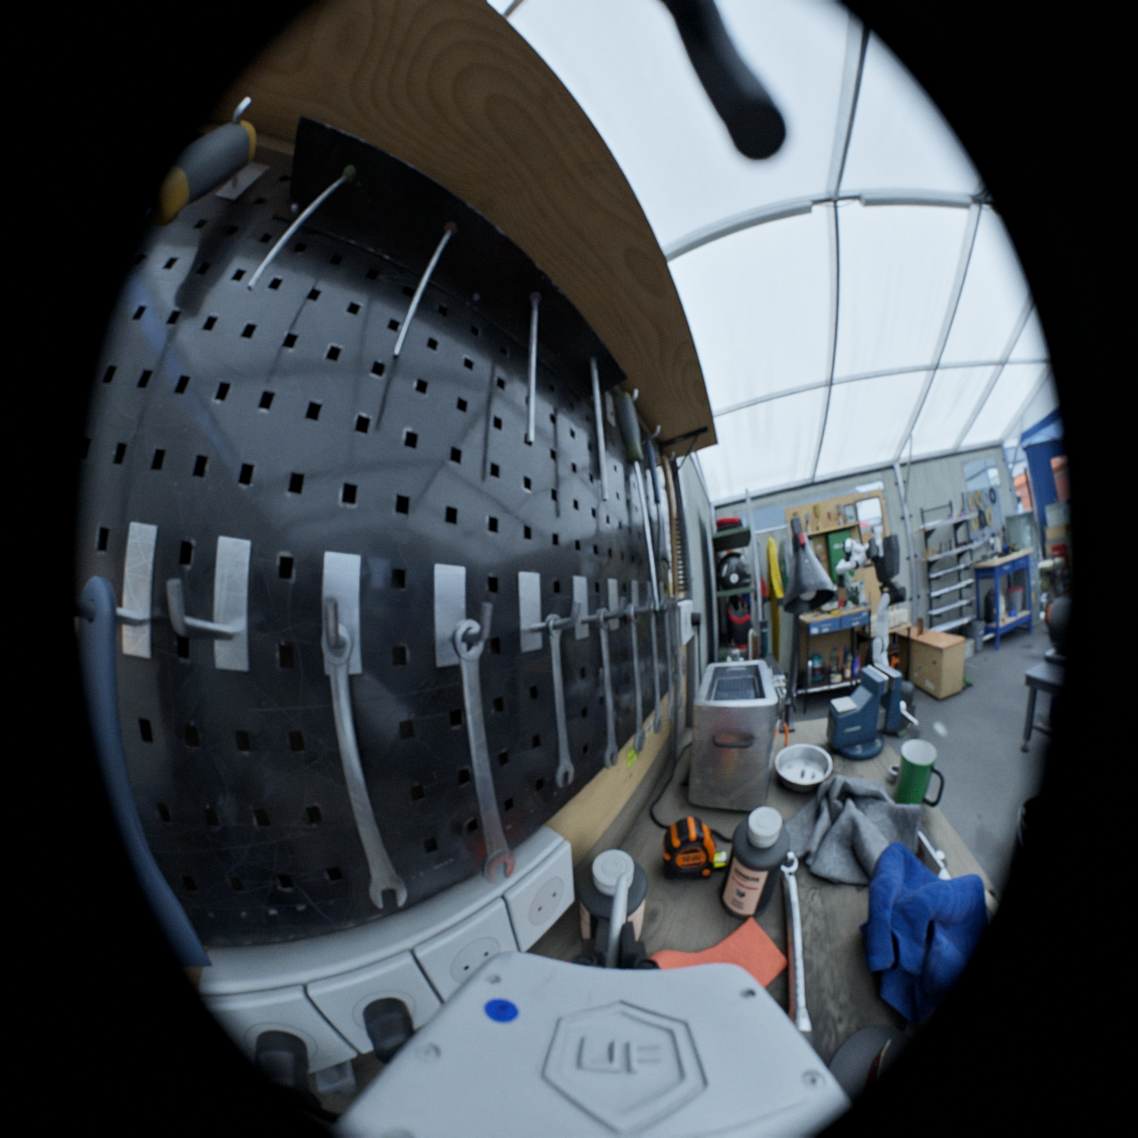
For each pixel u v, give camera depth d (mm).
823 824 140
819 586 299
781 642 2327
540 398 248
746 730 327
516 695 186
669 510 523
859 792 122
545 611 224
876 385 772
